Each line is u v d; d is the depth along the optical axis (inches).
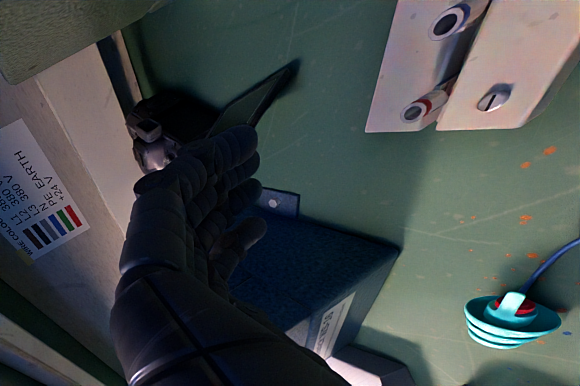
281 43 6.54
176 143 9.62
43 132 13.69
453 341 7.05
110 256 20.27
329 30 5.53
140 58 12.88
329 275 7.12
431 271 6.51
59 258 18.41
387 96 4.89
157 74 12.36
